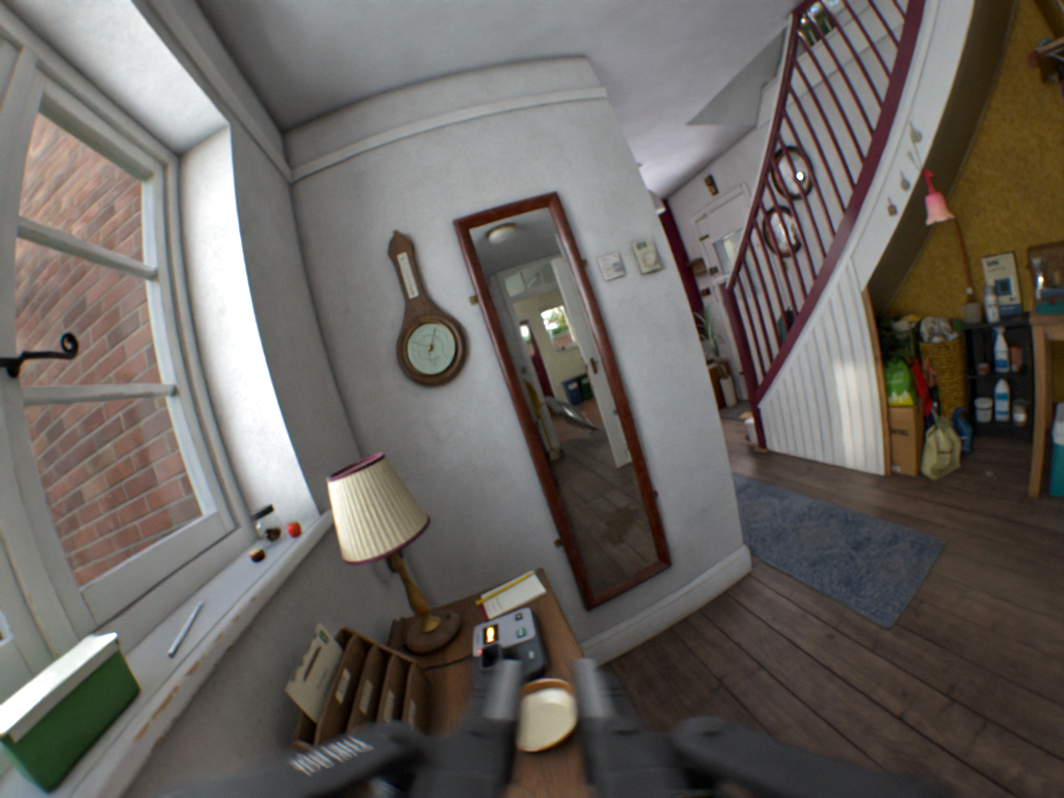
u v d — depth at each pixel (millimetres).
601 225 1323
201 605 353
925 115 731
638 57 1363
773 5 978
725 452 1464
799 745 643
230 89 577
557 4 948
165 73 360
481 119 1217
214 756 185
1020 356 904
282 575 456
